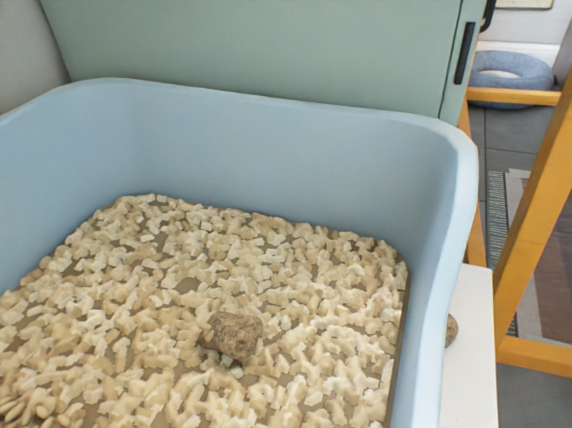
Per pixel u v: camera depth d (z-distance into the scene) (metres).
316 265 0.407
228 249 0.427
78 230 0.448
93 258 0.423
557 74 1.711
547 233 0.535
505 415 0.749
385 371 0.319
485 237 1.095
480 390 0.359
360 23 0.376
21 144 0.393
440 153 0.351
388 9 0.362
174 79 0.472
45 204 0.421
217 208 0.482
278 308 0.368
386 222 0.420
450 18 0.352
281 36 0.405
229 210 0.469
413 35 0.368
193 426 0.293
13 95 0.473
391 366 0.320
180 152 0.461
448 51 0.367
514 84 1.553
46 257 0.419
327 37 0.392
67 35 0.483
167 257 0.421
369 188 0.410
